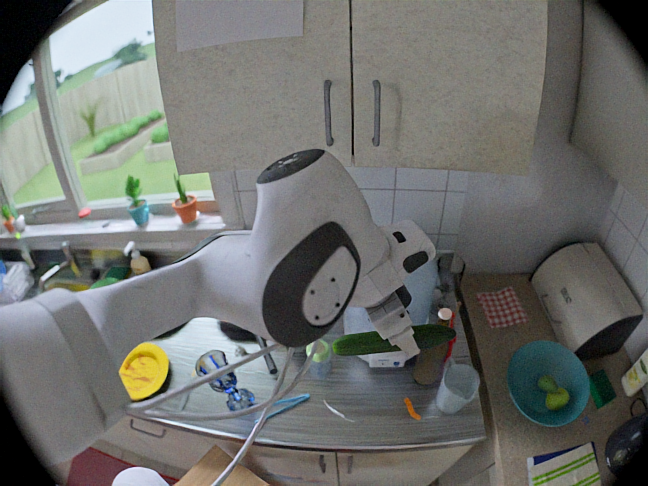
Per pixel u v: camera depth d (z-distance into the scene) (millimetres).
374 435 666
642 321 670
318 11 380
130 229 1024
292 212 265
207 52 418
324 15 384
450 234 997
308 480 963
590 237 969
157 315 269
